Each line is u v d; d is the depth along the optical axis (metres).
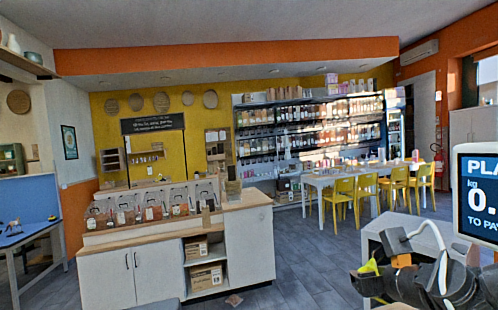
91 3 2.694
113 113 4.773
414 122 5.548
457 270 0.295
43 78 3.239
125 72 3.854
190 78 4.638
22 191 3.246
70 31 3.211
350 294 2.189
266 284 2.481
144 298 2.166
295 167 5.208
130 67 3.865
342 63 4.851
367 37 4.679
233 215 2.308
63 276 3.262
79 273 2.047
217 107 5.185
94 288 2.077
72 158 3.869
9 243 2.506
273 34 4.062
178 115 2.558
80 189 4.067
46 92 3.393
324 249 3.111
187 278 2.523
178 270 2.213
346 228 3.686
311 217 4.395
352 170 4.068
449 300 0.286
